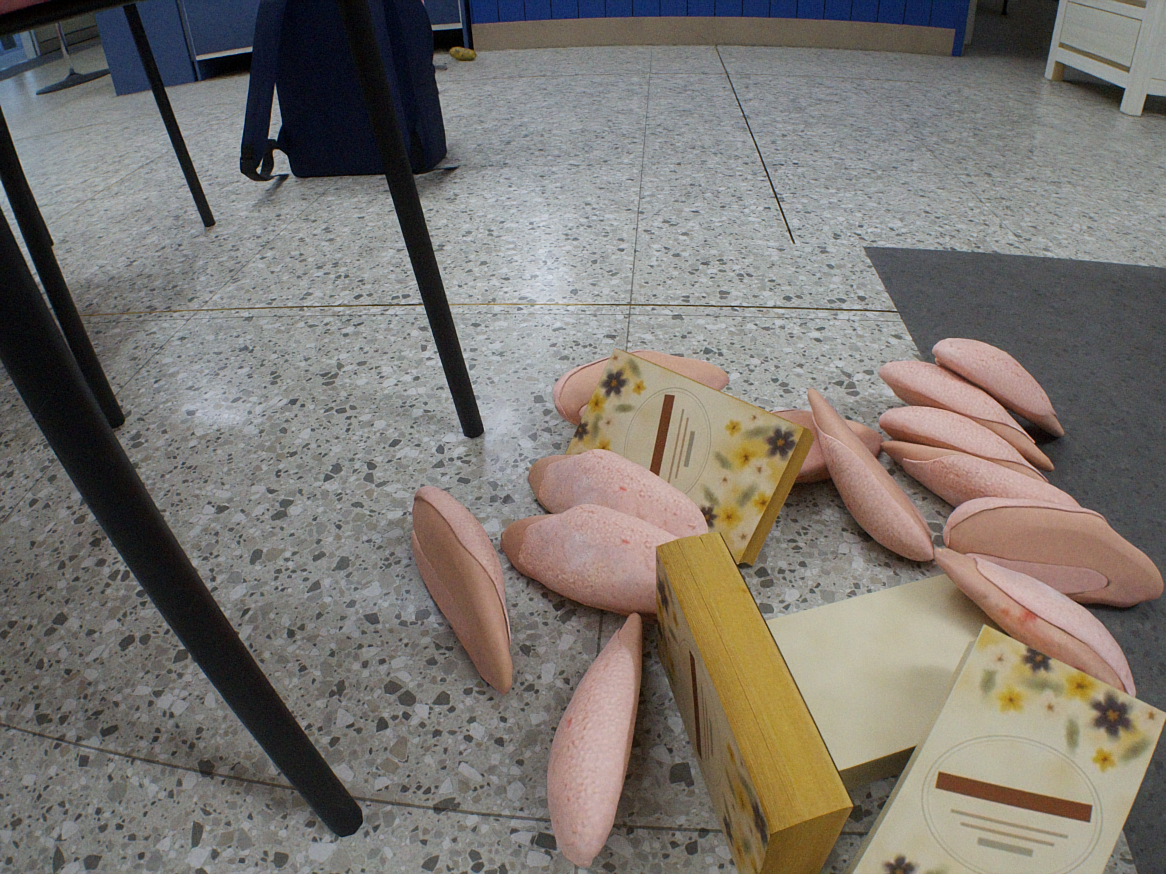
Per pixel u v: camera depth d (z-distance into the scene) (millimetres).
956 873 305
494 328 847
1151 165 1369
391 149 505
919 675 412
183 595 269
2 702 456
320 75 1245
